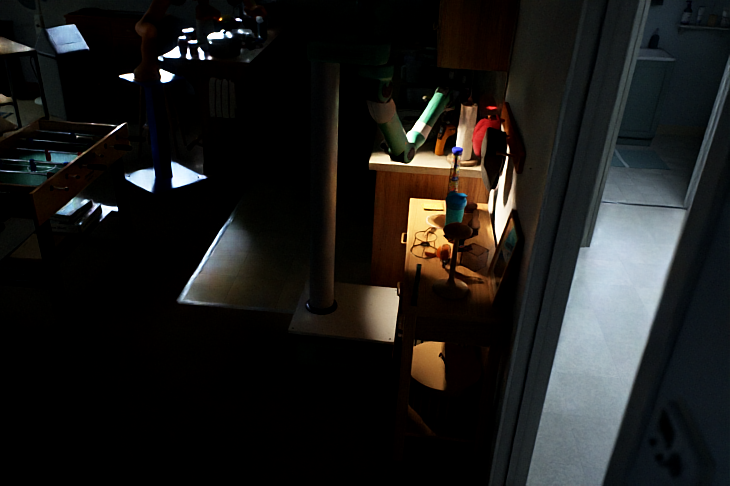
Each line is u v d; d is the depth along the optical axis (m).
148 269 4.024
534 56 2.397
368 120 6.763
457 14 2.911
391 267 3.565
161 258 4.145
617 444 1.157
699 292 0.922
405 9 6.368
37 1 6.426
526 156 2.364
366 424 2.935
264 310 3.679
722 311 0.852
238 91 4.988
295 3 6.453
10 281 3.511
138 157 5.605
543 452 2.837
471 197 3.317
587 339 3.564
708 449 0.858
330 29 6.533
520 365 2.263
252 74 5.106
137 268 4.030
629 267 4.270
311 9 6.463
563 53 1.921
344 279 4.002
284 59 6.244
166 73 4.968
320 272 3.054
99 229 4.453
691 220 0.935
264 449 2.787
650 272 4.224
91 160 3.693
